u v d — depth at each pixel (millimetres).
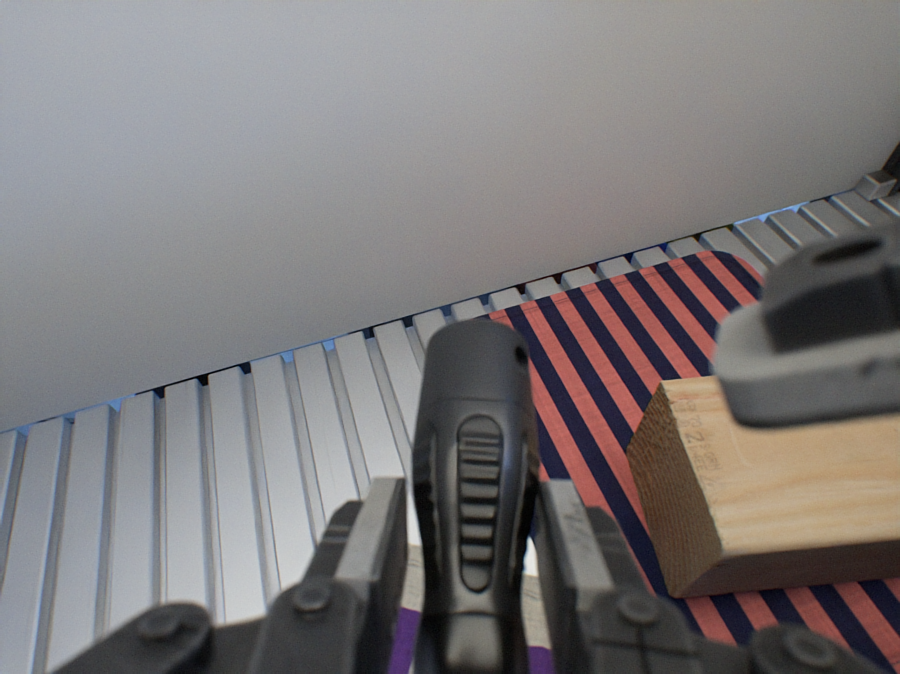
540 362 406
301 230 354
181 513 359
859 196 496
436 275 423
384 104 308
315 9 263
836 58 382
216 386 419
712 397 276
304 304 404
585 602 82
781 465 253
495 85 320
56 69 249
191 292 365
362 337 438
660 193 430
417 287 426
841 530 234
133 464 383
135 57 255
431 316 446
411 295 431
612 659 66
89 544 350
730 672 70
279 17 261
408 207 366
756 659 66
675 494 279
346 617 74
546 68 322
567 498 106
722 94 375
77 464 387
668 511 292
